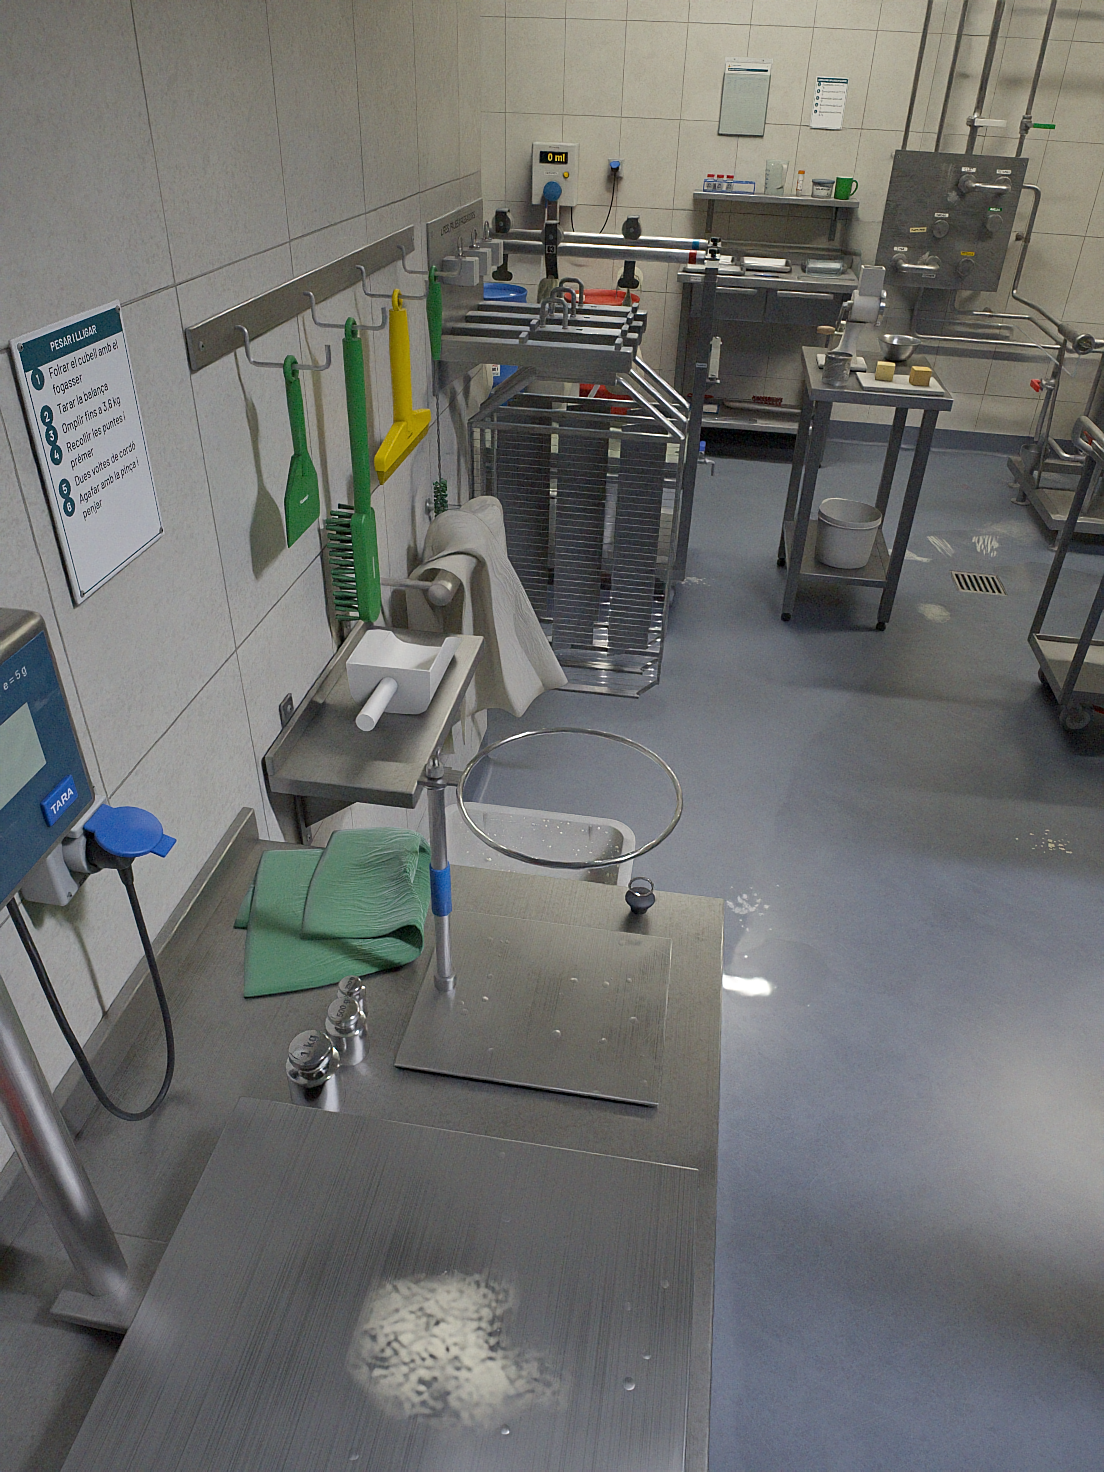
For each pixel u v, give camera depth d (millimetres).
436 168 1722
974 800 2802
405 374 1437
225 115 983
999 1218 1767
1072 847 2641
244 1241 748
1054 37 4333
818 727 3091
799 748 2992
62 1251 805
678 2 4487
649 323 5300
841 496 4781
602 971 1068
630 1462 633
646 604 2369
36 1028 844
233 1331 693
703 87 4660
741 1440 1464
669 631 3585
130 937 987
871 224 4872
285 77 1103
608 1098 939
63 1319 741
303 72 1148
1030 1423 1488
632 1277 734
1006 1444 1463
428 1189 788
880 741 3036
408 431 1489
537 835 2009
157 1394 657
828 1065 2039
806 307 4688
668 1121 927
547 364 1828
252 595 1184
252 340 1105
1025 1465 1440
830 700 3225
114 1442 632
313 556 1364
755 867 2542
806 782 2851
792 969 2255
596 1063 969
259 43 1033
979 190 4418
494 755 2917
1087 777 2910
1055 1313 1627
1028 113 4412
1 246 695
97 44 770
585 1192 790
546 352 1816
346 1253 743
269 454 1185
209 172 967
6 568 743
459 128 1836
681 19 4522
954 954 2307
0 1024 580
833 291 4603
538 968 1069
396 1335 695
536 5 4577
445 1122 919
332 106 1244
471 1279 730
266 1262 735
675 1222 771
